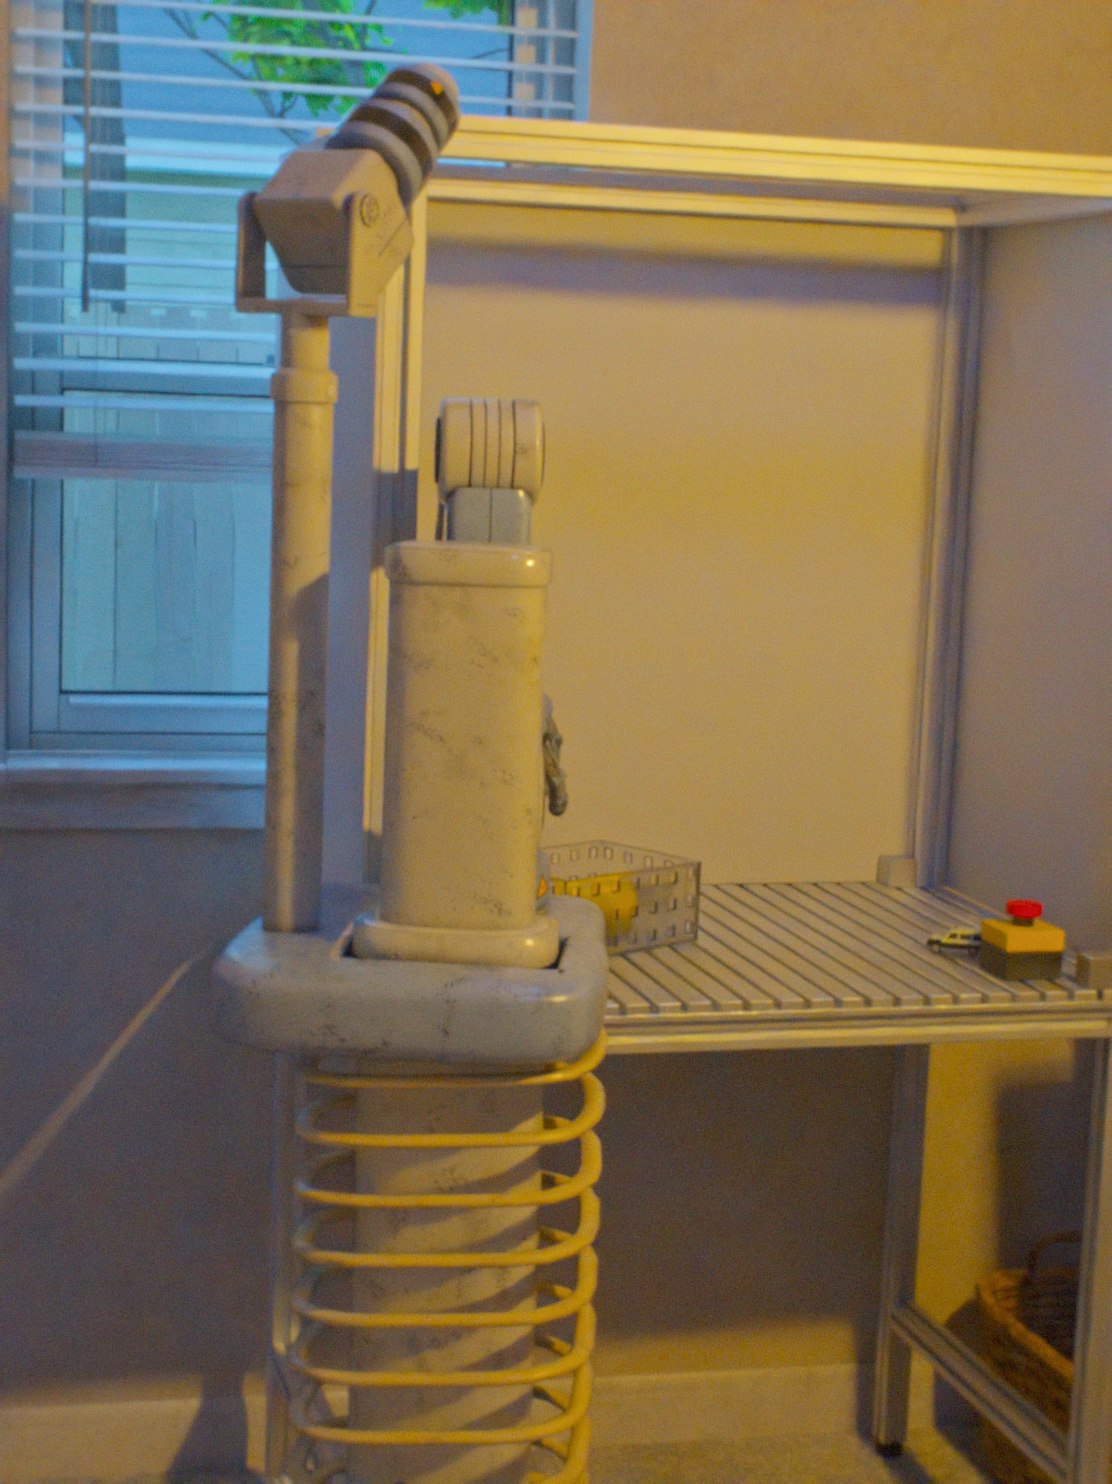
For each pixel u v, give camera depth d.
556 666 3.199
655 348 3.171
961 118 3.295
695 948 2.921
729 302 3.188
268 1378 3.215
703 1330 3.470
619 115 3.196
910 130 3.283
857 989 2.757
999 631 3.186
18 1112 3.215
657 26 3.190
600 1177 3.403
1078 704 2.984
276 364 3.037
